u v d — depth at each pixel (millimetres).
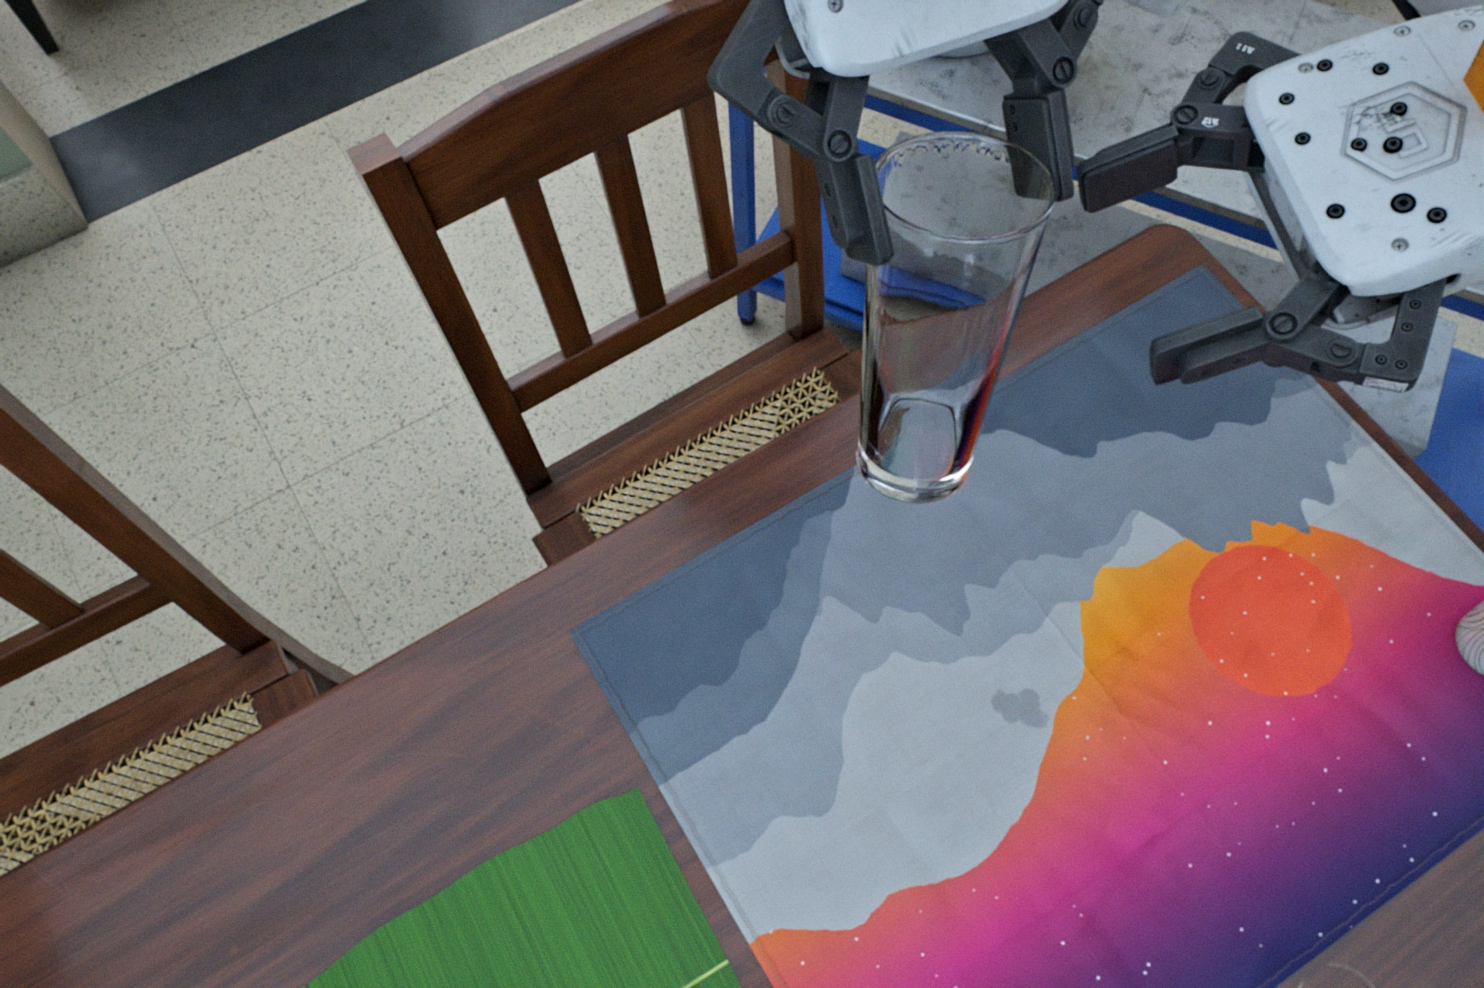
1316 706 787
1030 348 915
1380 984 714
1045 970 721
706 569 839
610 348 1100
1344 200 398
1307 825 754
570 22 2111
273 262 1896
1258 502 853
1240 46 453
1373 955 721
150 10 2148
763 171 1954
